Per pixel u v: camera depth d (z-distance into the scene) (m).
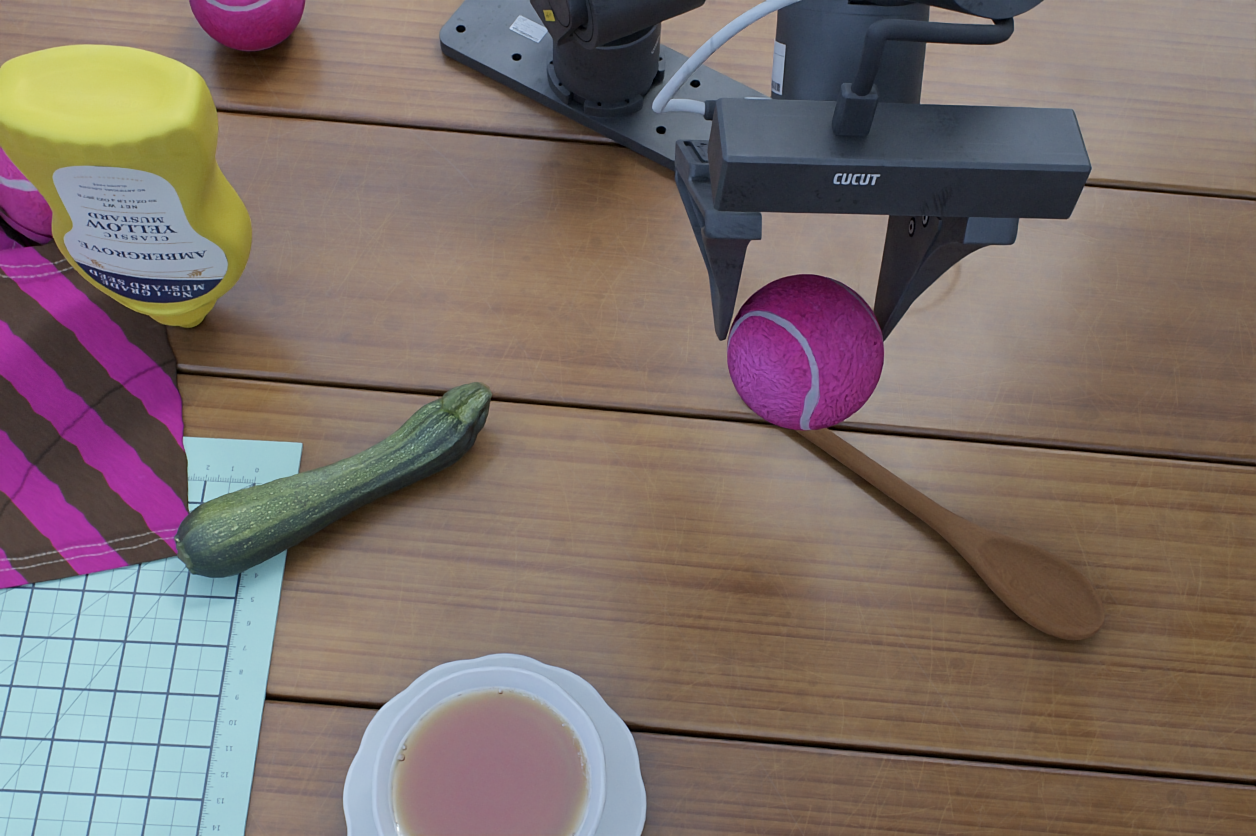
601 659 0.790
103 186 0.720
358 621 0.794
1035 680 0.793
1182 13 0.990
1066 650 0.801
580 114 0.927
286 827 0.748
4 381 0.836
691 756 0.770
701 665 0.790
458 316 0.875
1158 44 0.978
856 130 0.518
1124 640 0.804
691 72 0.579
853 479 0.839
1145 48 0.976
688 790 0.763
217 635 0.786
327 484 0.793
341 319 0.871
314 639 0.789
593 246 0.898
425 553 0.812
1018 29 0.979
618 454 0.841
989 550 0.814
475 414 0.810
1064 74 0.965
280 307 0.873
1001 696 0.789
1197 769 0.776
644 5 0.821
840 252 0.901
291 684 0.779
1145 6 0.991
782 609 0.804
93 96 0.701
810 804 0.762
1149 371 0.875
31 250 0.857
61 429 0.830
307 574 0.805
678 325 0.877
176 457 0.826
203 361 0.856
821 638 0.798
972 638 0.802
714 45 0.565
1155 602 0.814
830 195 0.526
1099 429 0.858
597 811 0.697
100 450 0.825
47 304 0.856
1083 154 0.526
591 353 0.867
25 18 0.956
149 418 0.836
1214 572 0.823
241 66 0.945
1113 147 0.942
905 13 0.575
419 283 0.883
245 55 0.949
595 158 0.925
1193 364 0.878
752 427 0.851
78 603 0.791
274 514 0.780
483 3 0.960
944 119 0.530
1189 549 0.828
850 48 0.574
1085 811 0.765
